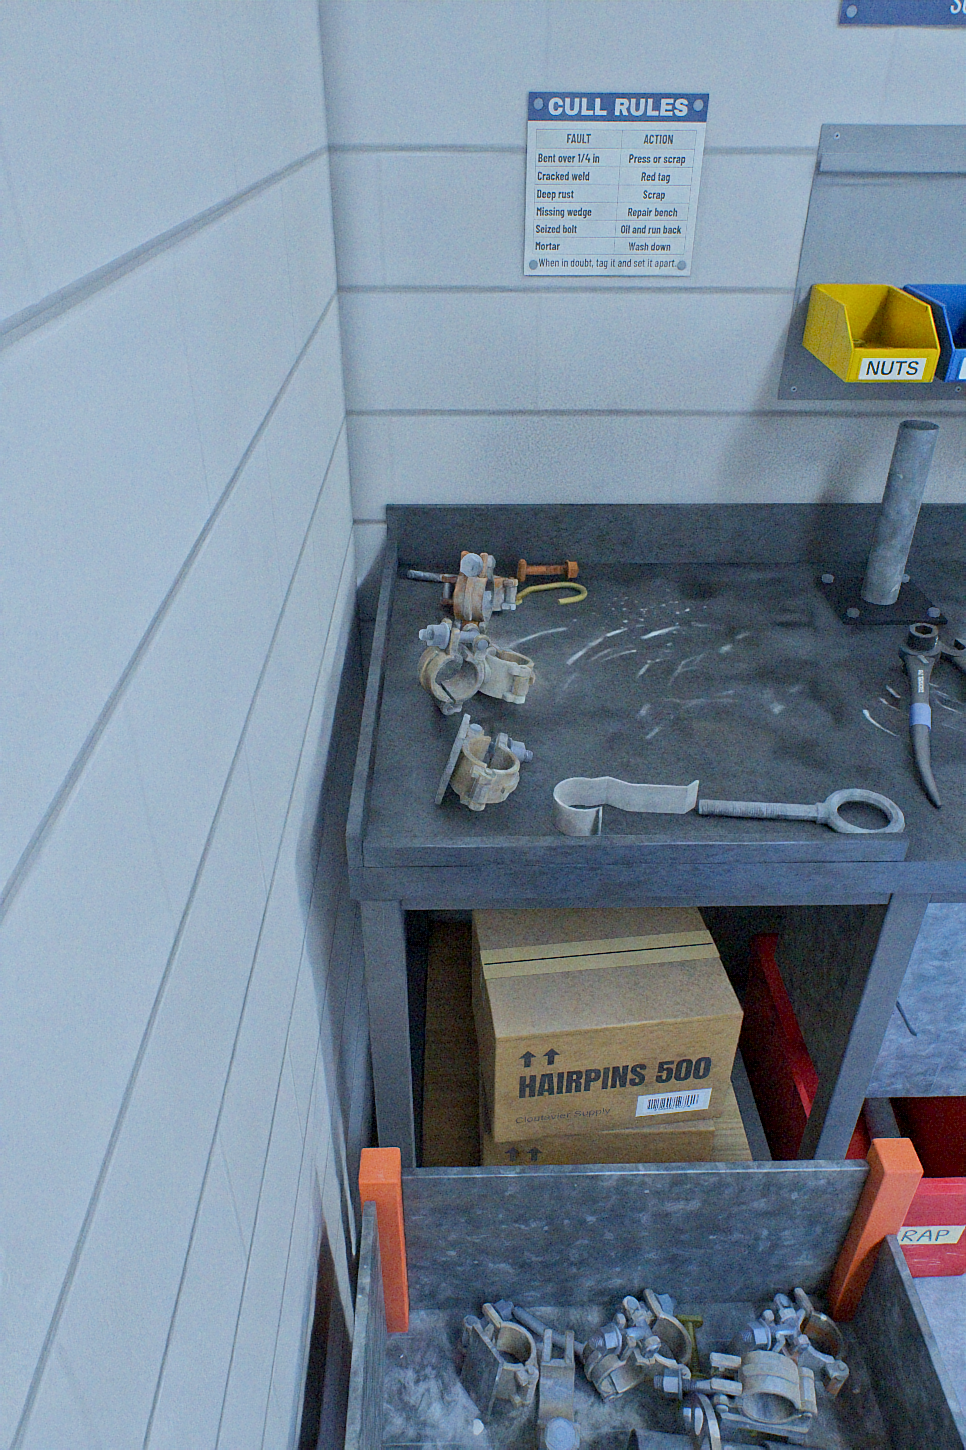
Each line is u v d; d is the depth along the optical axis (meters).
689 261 1.304
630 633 1.329
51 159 0.384
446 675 1.233
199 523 0.601
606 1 1.156
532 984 1.237
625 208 1.269
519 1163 1.324
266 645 0.808
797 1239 1.122
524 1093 1.229
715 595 1.429
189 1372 0.565
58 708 0.387
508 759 1.021
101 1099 0.430
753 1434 1.054
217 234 0.652
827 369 1.384
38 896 0.367
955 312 1.335
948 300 1.326
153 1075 0.503
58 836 0.386
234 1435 0.674
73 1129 0.399
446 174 1.246
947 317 1.338
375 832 0.977
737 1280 1.165
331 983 1.198
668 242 1.292
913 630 1.212
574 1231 1.102
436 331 1.346
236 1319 0.683
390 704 1.175
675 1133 1.299
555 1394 1.099
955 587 1.457
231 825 0.679
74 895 0.402
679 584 1.459
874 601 1.390
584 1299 1.178
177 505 0.554
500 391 1.390
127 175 0.474
